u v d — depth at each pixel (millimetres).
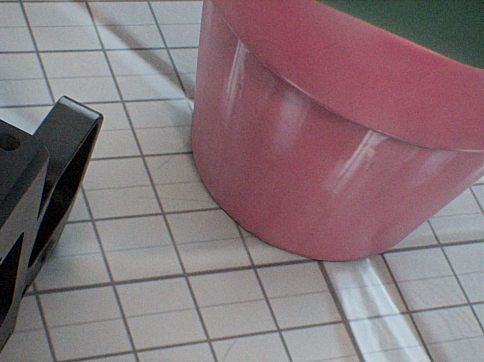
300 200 412
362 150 380
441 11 86
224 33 389
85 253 418
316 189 404
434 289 455
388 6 85
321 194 405
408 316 443
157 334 407
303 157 393
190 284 423
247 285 430
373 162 384
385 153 379
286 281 436
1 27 470
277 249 444
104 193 436
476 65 92
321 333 427
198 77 429
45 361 388
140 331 405
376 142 375
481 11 86
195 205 445
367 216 414
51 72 463
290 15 348
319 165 393
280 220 427
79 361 392
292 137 389
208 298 422
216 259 433
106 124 456
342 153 384
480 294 460
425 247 466
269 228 434
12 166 292
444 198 415
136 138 456
